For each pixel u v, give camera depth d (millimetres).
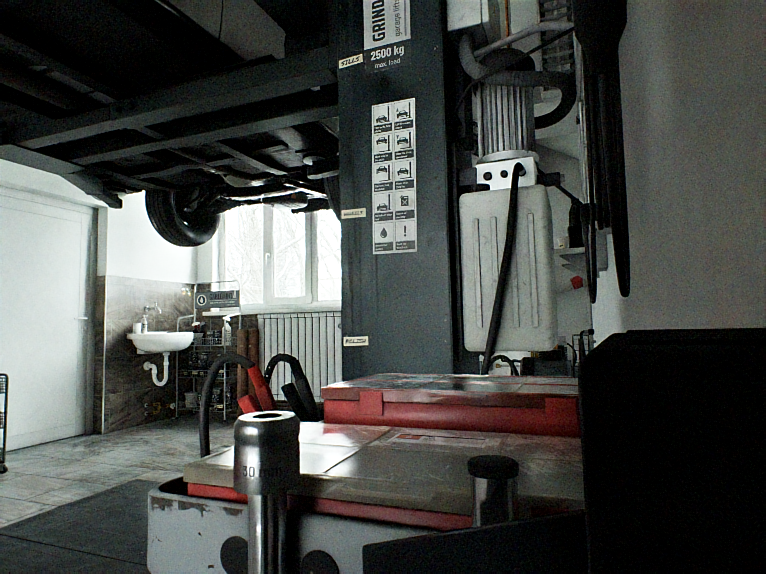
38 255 4120
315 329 4886
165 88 1714
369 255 1359
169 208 3367
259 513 301
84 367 4447
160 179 3003
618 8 358
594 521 85
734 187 326
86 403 4438
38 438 4040
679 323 525
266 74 1558
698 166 413
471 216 1264
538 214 1202
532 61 1377
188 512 353
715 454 77
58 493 2831
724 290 360
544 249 1193
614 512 83
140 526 2275
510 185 1329
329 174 2540
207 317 5550
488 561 225
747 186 302
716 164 362
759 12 269
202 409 649
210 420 4989
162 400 5079
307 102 1765
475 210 1262
